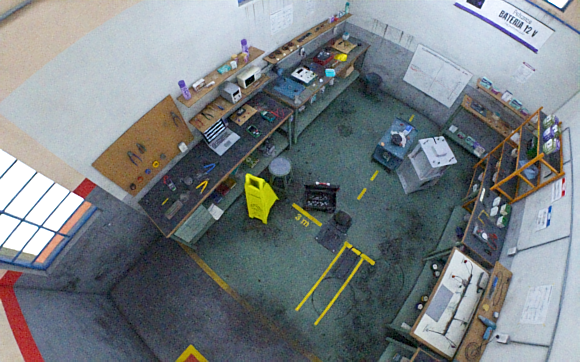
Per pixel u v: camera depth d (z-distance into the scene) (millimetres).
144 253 2969
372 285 2862
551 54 1897
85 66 1187
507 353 1259
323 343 2545
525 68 2264
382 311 2709
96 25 1085
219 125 2690
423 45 3151
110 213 2103
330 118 4047
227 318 2657
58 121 1216
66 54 1032
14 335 1030
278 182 3495
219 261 2977
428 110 4007
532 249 1703
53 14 835
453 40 2758
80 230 1891
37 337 1196
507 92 2581
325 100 3971
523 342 1181
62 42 969
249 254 3031
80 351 1476
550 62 1964
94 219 1951
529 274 1567
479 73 2827
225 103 2503
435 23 2752
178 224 2296
